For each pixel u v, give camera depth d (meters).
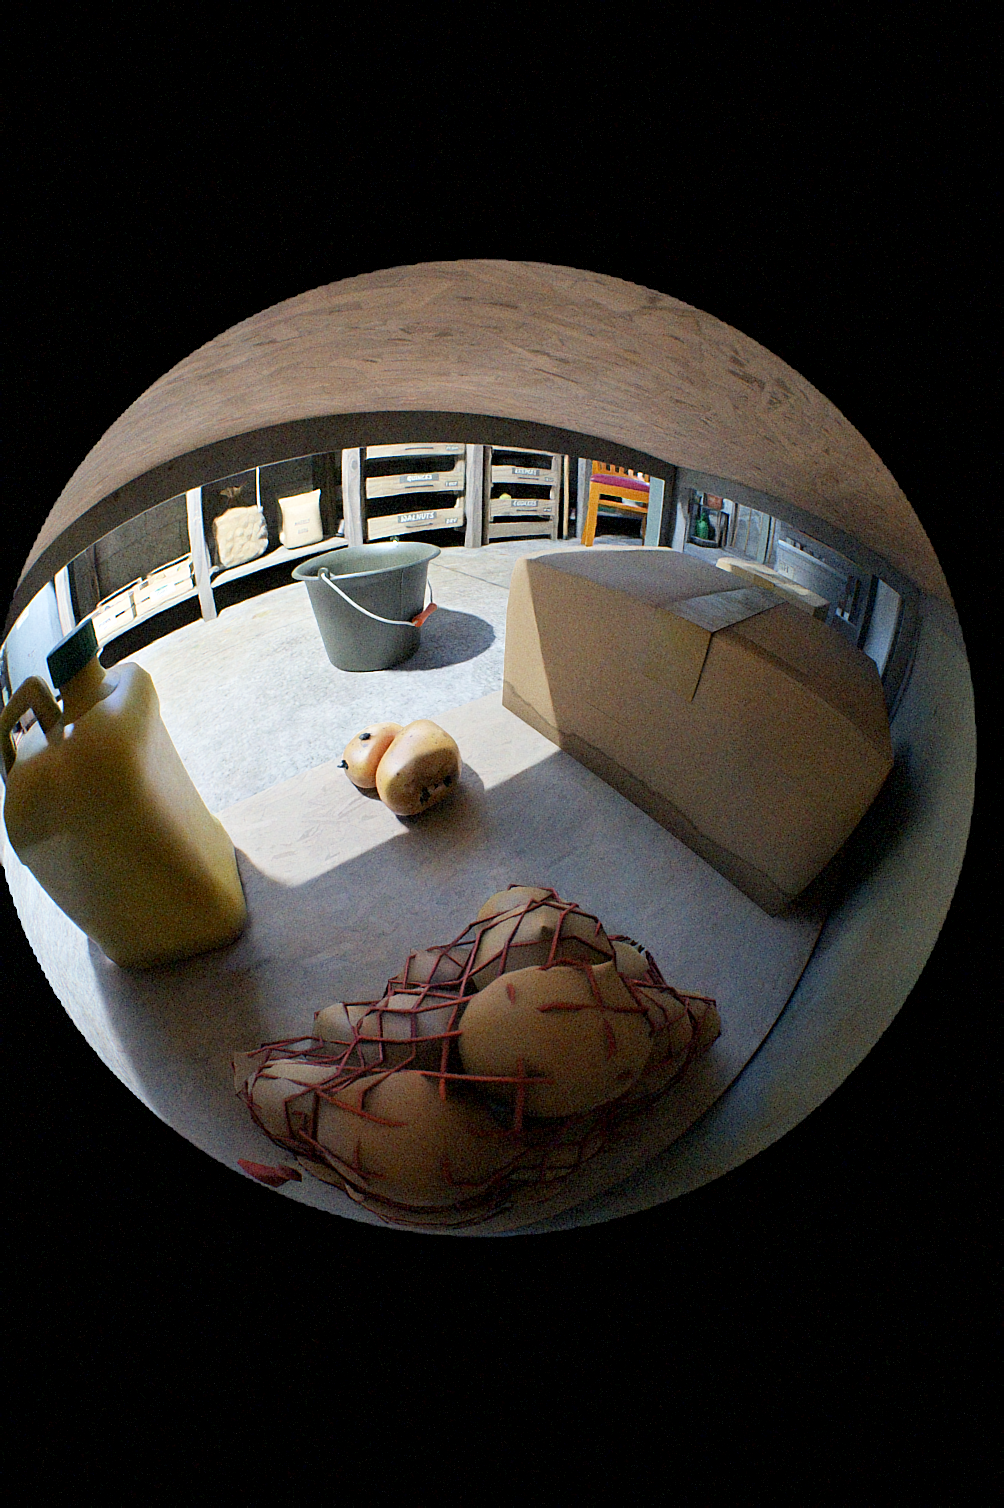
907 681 0.248
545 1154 0.069
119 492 0.115
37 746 0.094
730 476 0.348
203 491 1.148
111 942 0.150
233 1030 0.175
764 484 0.285
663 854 0.319
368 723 0.687
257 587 1.487
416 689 0.772
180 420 0.072
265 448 0.188
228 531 1.142
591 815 0.356
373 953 0.250
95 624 0.824
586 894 0.292
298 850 0.315
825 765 0.183
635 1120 0.106
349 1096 0.070
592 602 0.309
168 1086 0.096
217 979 0.206
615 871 0.308
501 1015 0.091
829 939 0.201
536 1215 0.063
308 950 0.244
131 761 0.136
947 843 0.059
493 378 0.142
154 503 0.151
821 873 0.275
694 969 0.230
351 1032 0.151
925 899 0.065
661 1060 0.101
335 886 0.292
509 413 0.259
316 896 0.282
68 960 0.196
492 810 0.360
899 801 0.189
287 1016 0.198
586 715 0.370
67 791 0.099
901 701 0.271
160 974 0.189
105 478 0.069
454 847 0.328
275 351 0.050
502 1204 0.060
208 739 0.648
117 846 0.136
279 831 0.329
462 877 0.306
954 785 0.068
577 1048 0.076
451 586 1.285
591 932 0.158
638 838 0.334
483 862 0.317
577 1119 0.080
